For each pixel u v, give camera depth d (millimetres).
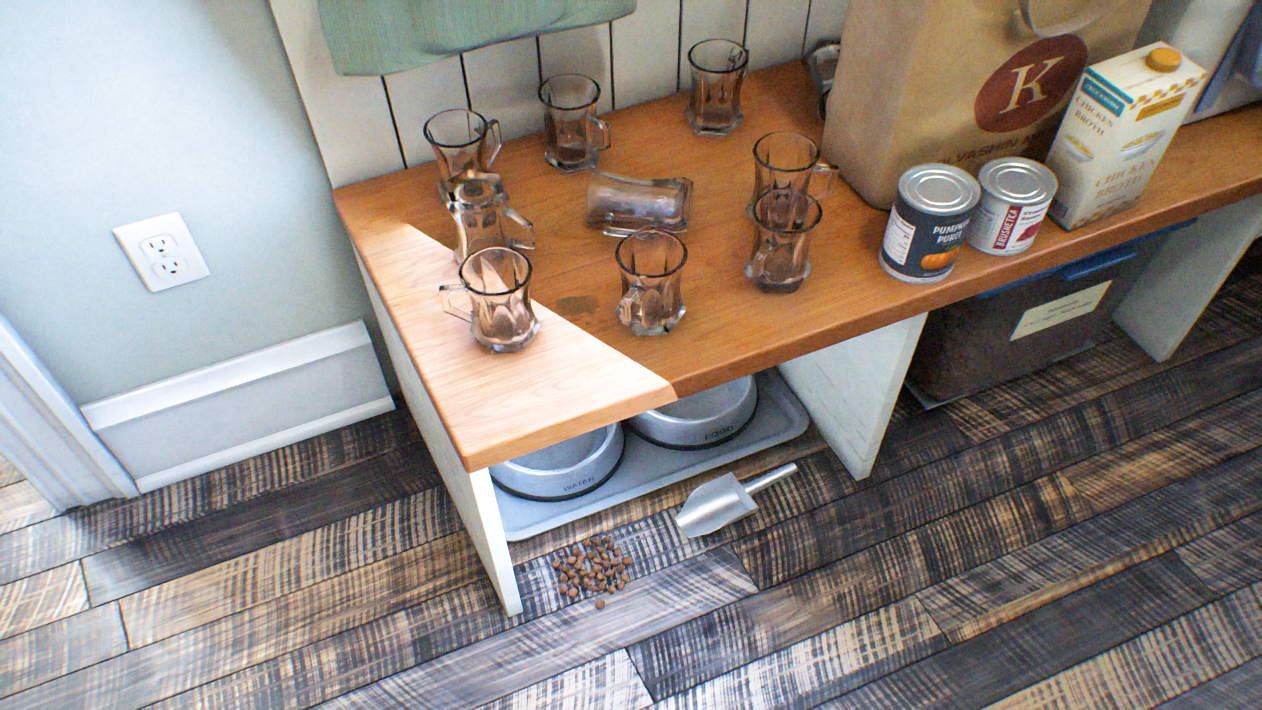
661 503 1483
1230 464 1510
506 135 1275
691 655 1346
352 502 1490
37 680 1336
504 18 1059
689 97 1324
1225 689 1310
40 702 1319
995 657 1339
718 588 1402
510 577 1289
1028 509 1470
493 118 1247
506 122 1260
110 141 1086
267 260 1296
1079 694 1308
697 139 1275
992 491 1488
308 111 1137
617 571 1414
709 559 1428
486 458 1019
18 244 1137
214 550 1446
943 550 1432
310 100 1127
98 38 997
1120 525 1452
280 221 1257
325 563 1432
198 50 1047
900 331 1223
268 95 1118
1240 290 1714
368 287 1342
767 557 1429
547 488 1460
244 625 1378
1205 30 1140
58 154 1074
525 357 1072
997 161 1127
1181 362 1624
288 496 1497
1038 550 1431
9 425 1315
